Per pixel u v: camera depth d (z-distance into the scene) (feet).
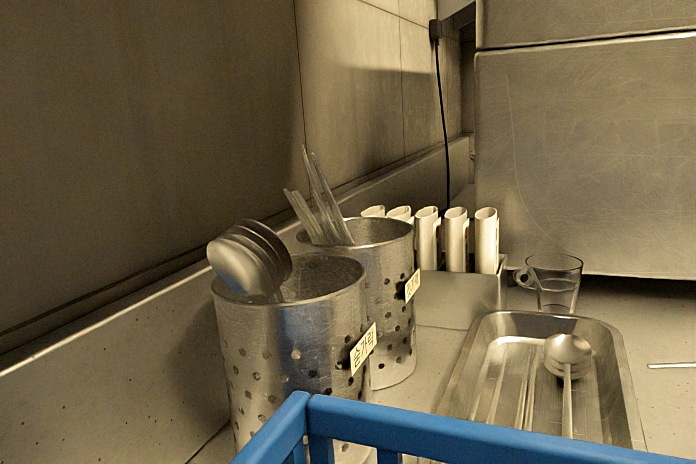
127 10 1.150
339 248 1.429
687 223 1.908
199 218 1.407
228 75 1.502
